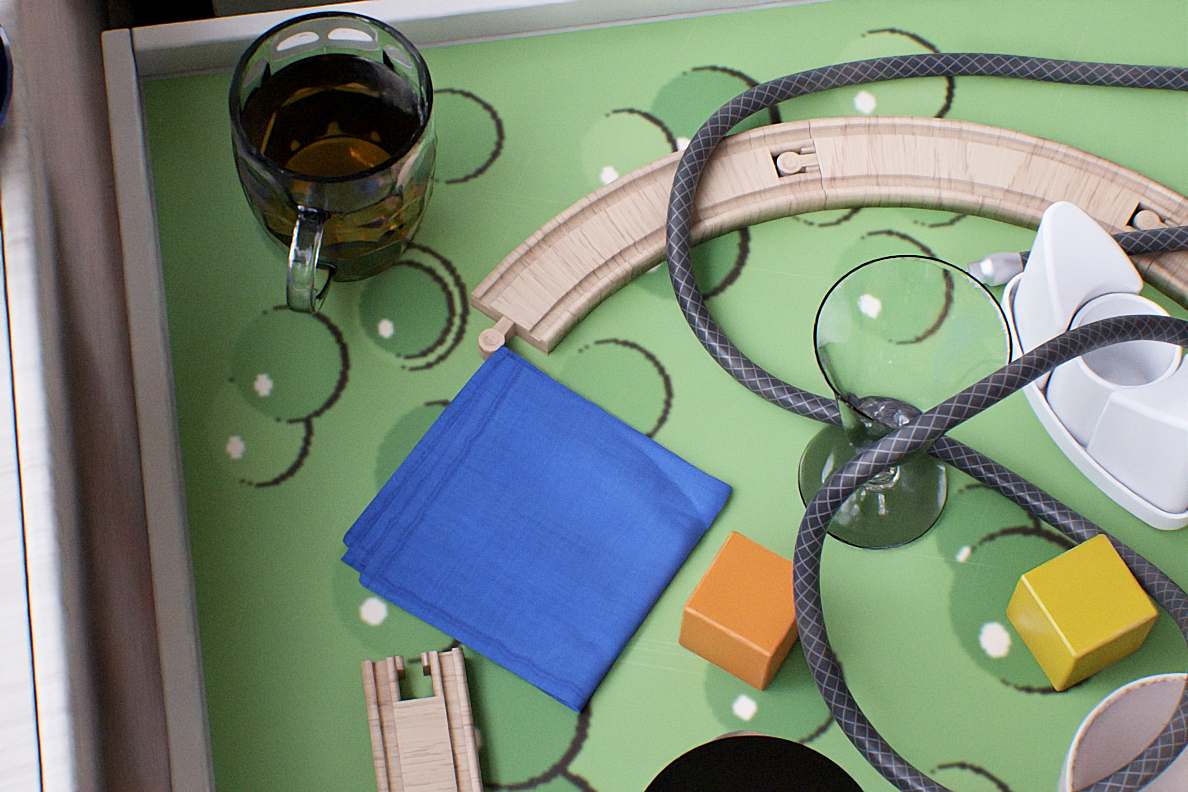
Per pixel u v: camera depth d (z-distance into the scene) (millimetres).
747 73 1213
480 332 1150
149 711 1347
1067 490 1124
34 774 882
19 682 896
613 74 1211
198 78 1204
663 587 1095
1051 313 1089
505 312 1142
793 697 1080
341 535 1106
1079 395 1095
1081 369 1081
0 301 960
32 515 923
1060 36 1226
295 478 1117
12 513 923
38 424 939
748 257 1170
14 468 931
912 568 1106
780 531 1112
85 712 1048
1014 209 1171
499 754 1066
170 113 1196
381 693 1067
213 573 1098
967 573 1106
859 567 1106
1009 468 1128
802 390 1130
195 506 1111
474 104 1202
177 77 1204
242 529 1107
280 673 1079
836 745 1071
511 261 1153
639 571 1096
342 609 1092
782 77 1197
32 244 973
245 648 1083
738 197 1172
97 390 1289
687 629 1069
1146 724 1051
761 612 1053
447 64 1211
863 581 1103
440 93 1204
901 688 1082
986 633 1094
